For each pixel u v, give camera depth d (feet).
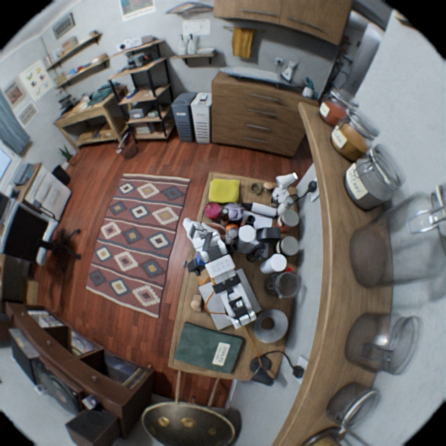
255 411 1.502
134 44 2.223
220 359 1.544
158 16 1.656
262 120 4.479
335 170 0.757
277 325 1.666
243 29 2.152
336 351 0.451
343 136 0.700
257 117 4.415
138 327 3.896
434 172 0.263
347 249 0.603
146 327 3.915
